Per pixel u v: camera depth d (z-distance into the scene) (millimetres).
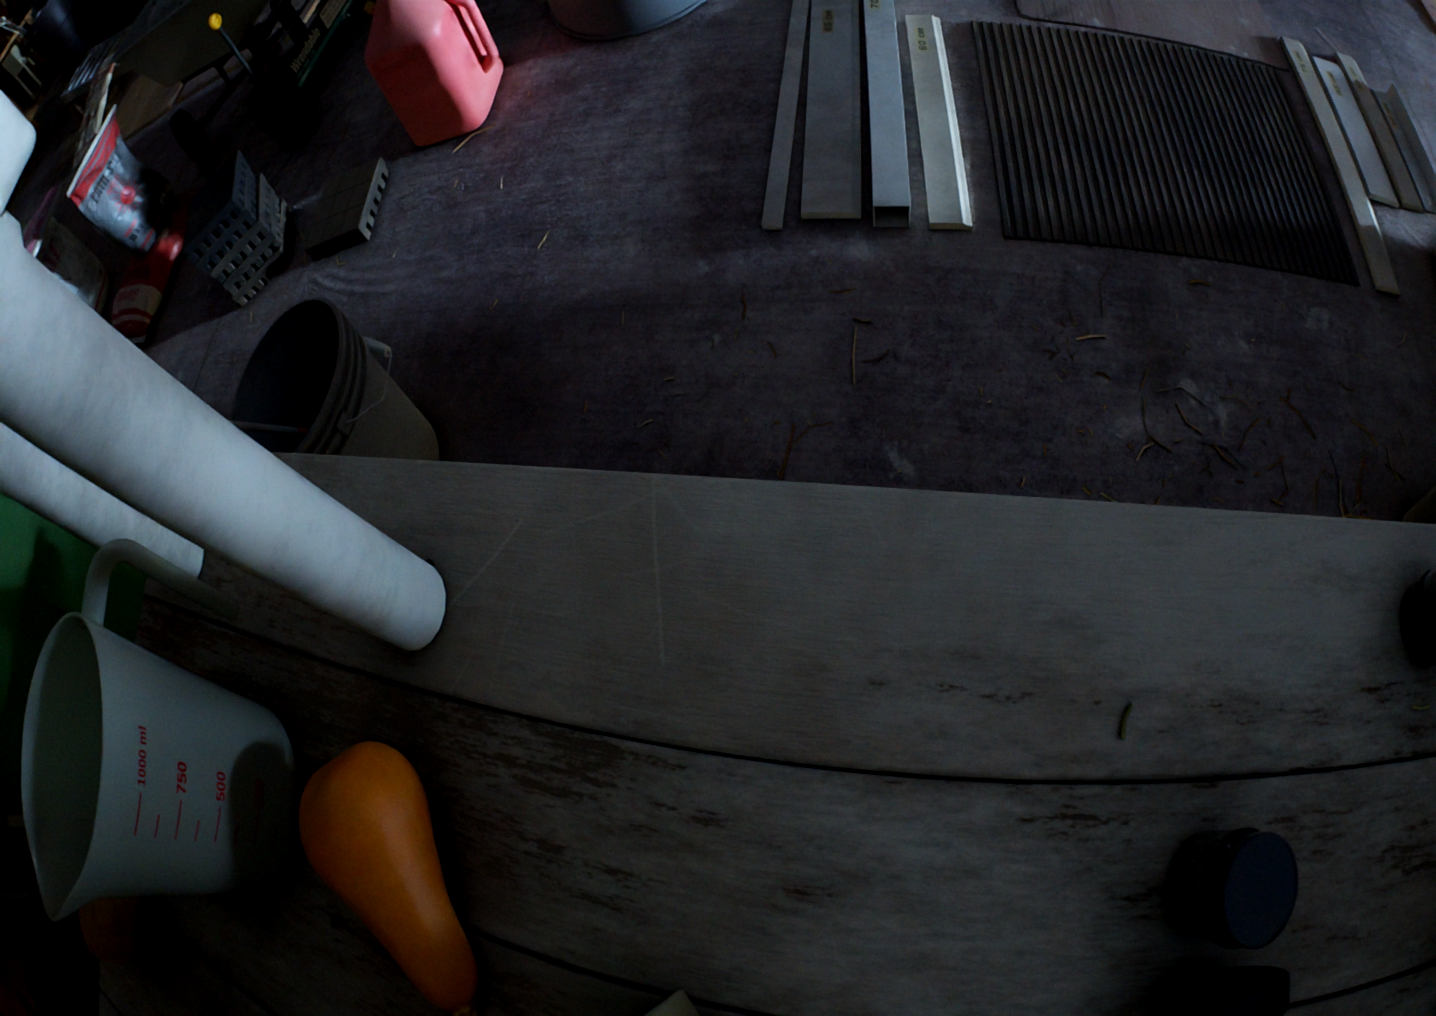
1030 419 1127
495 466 365
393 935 251
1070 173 1271
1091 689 266
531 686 320
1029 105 1345
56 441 134
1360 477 930
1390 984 174
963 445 1139
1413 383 946
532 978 274
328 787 254
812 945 259
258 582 379
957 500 307
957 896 253
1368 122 1151
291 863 314
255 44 1706
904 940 252
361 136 1853
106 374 145
